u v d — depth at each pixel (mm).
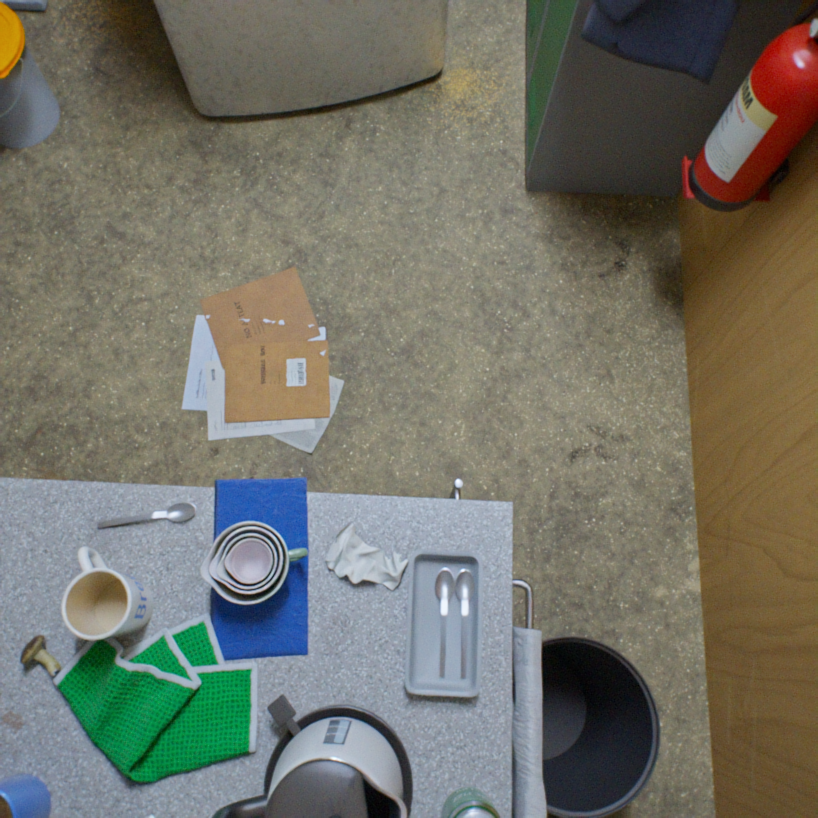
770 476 1558
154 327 2072
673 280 2116
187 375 2035
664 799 1759
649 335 2071
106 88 2280
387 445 1984
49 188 2188
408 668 956
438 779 944
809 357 1429
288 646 985
